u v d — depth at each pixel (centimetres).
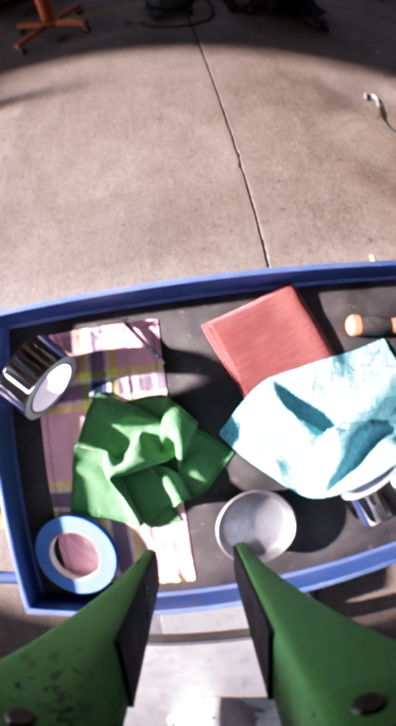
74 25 178.2
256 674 47.4
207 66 173.3
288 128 160.8
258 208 150.5
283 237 147.7
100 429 50.1
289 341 52.3
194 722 40.5
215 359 52.6
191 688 47.0
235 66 172.7
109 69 173.9
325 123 162.2
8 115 168.4
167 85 168.6
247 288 54.6
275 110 163.7
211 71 171.4
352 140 160.0
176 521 48.2
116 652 5.3
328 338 53.0
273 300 53.2
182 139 159.0
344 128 161.8
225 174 154.2
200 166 155.3
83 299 49.6
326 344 51.5
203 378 52.1
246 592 8.7
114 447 49.8
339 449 44.6
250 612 7.9
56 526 46.4
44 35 190.8
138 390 51.8
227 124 161.7
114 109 164.9
